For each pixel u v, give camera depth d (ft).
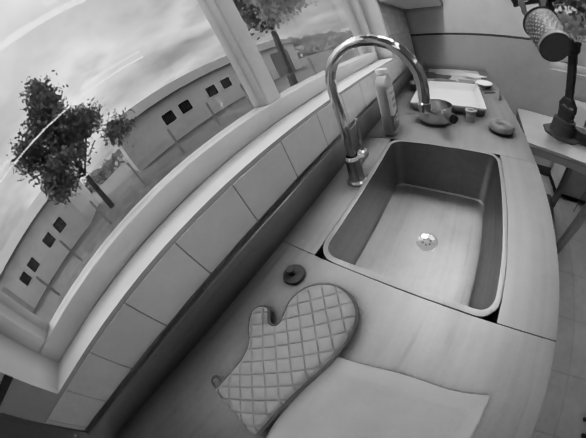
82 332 0.758
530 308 0.516
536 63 1.623
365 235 1.950
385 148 1.974
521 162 1.073
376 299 1.032
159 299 1.016
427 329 0.790
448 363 0.616
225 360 1.064
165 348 1.022
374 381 0.715
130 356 0.869
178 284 1.102
